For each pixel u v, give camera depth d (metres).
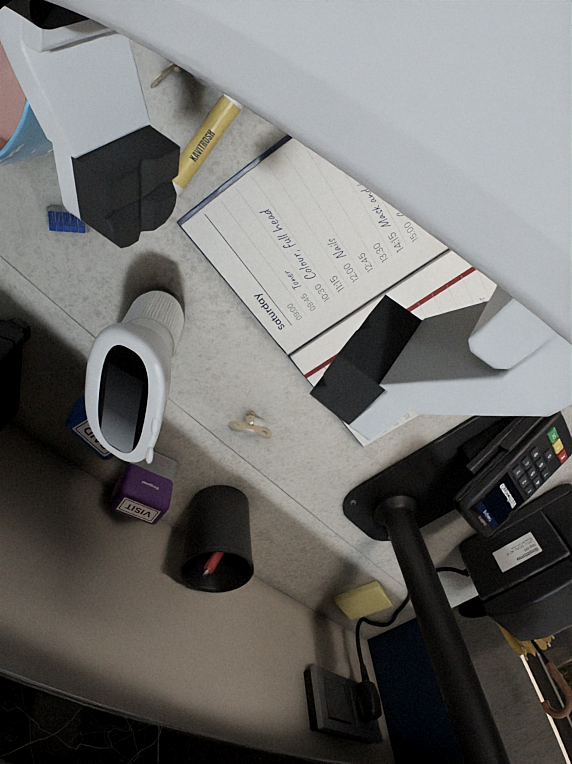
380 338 0.069
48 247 0.325
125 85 0.069
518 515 0.581
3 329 0.313
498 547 0.571
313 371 0.410
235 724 0.418
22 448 0.407
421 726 0.614
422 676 0.667
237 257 0.341
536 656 1.486
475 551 0.590
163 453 0.459
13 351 0.314
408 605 0.713
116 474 0.468
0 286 0.336
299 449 0.479
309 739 0.490
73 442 0.437
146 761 0.184
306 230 0.335
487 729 0.318
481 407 0.055
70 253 0.330
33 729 0.153
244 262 0.344
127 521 0.471
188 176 0.298
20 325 0.335
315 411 0.450
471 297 0.385
